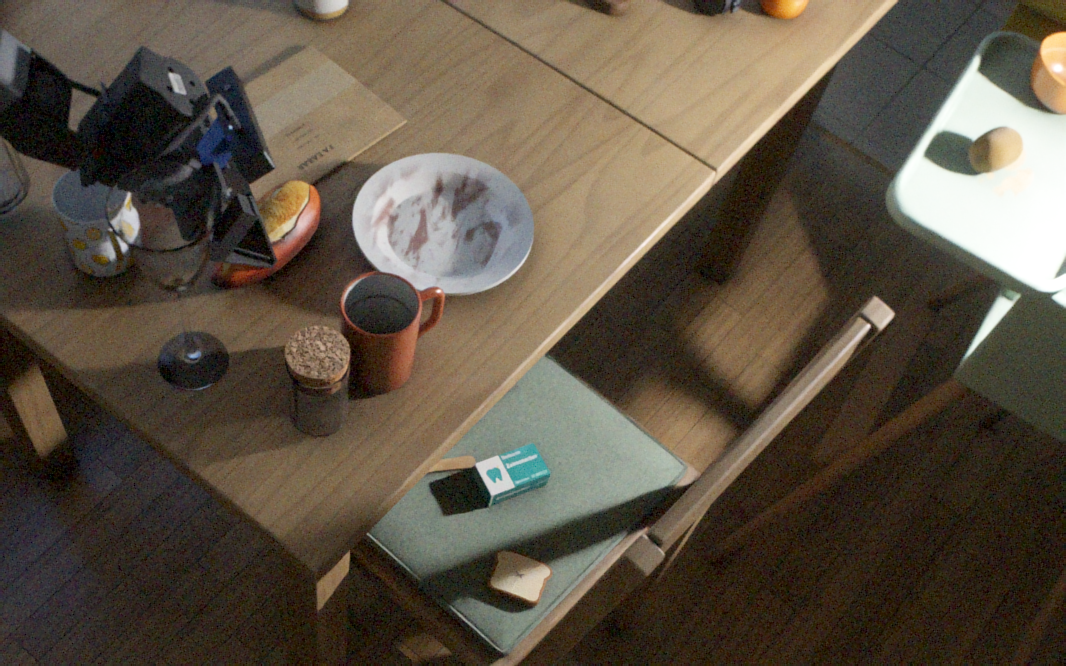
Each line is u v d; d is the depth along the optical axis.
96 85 1.237
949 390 1.424
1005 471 1.949
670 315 2.053
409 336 1.017
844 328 1.027
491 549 1.339
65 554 1.841
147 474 1.900
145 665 1.773
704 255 2.051
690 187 1.202
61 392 1.957
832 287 2.090
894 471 1.942
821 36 1.301
